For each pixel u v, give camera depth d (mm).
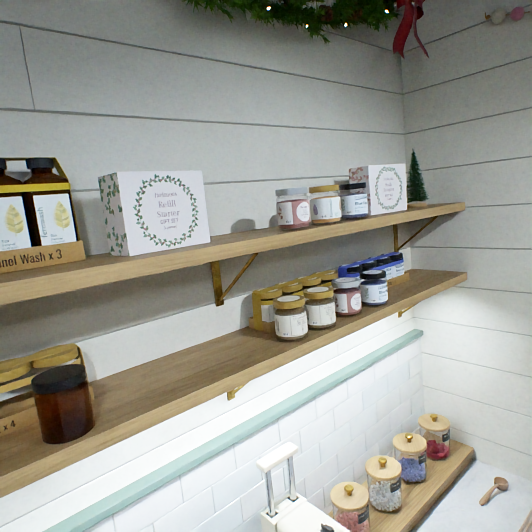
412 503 1268
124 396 712
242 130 1010
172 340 908
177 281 909
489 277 1370
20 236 629
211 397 726
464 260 1423
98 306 797
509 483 1384
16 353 708
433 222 1482
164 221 722
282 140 1100
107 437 605
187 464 904
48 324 739
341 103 1257
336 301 1041
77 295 770
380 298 1095
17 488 529
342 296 1027
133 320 846
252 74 1022
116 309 821
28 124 704
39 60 711
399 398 1515
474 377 1470
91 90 770
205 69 932
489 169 1312
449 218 1436
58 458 561
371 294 1095
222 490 988
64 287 556
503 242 1319
